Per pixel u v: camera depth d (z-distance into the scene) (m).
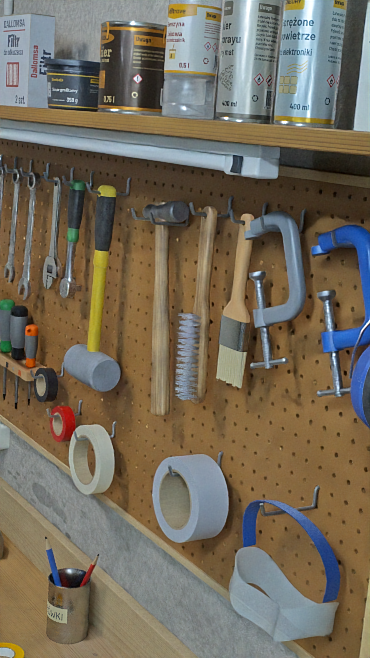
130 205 1.483
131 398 1.514
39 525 1.852
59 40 1.717
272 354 1.201
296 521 1.178
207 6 1.143
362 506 1.077
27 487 1.953
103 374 1.472
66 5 1.686
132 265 1.488
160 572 1.516
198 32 1.147
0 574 1.839
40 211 1.767
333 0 0.958
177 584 1.474
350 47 1.088
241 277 1.188
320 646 1.152
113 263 1.540
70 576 1.663
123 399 1.536
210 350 1.318
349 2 1.086
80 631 1.620
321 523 1.138
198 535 1.257
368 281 0.991
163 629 1.495
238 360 1.196
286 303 1.105
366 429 1.064
